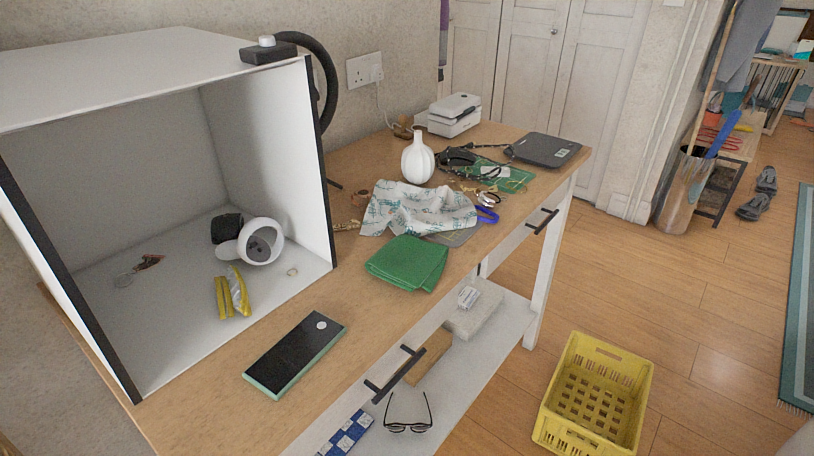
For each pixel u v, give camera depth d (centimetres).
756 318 190.3
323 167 71.2
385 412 126.4
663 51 209.1
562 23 236.4
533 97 266.6
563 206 137.0
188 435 55.4
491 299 162.8
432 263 80.7
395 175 114.7
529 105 270.6
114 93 46.6
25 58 60.1
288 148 75.4
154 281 79.5
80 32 73.7
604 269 218.4
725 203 239.1
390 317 72.3
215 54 61.5
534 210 112.8
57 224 76.7
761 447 142.7
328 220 76.7
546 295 160.4
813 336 180.9
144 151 83.9
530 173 114.7
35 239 43.2
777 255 227.2
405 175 108.5
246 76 74.0
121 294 76.6
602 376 161.7
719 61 207.0
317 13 109.5
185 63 57.3
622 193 252.5
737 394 159.0
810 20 386.6
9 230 75.6
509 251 108.4
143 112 81.3
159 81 50.3
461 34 279.4
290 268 82.4
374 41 128.5
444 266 83.3
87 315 49.8
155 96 48.3
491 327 158.2
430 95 160.5
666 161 235.6
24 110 42.2
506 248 105.8
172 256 85.6
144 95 46.5
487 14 261.5
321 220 78.9
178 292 77.0
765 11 197.1
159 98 82.7
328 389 60.9
